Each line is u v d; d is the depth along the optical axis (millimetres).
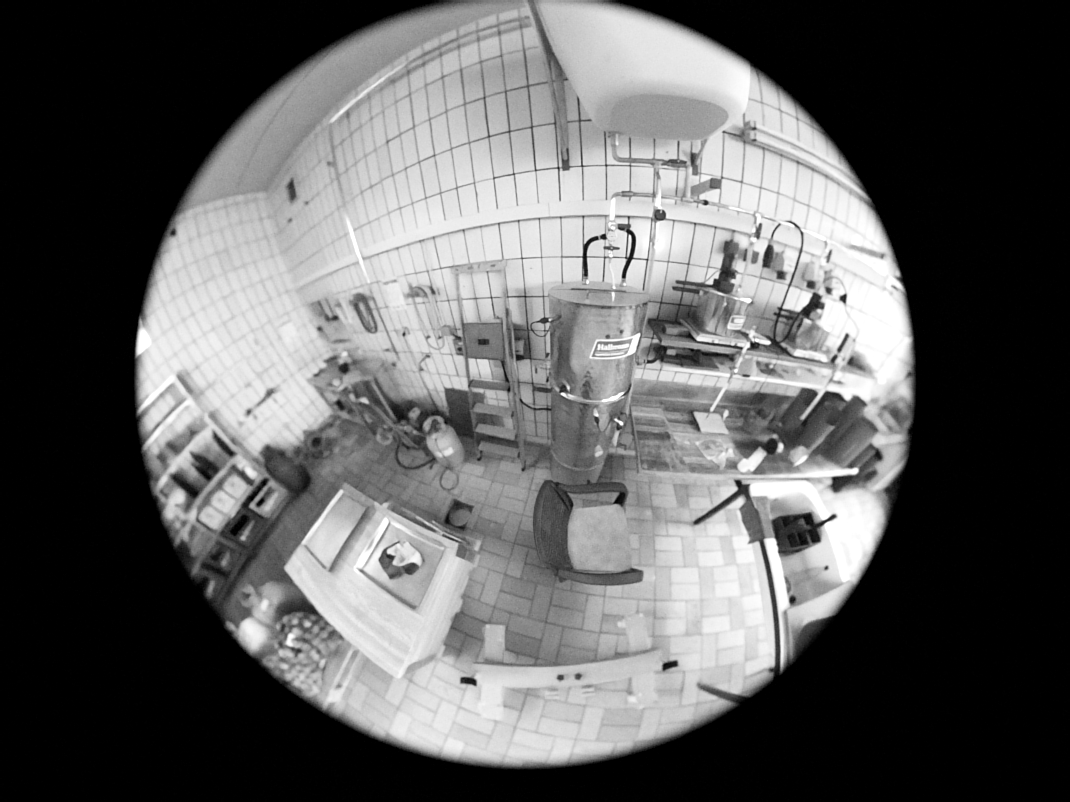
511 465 2008
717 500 1379
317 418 2310
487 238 1141
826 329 541
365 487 1809
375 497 1724
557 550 933
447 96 610
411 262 1353
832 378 609
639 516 1450
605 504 1588
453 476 1936
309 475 1806
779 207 524
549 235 1051
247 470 1144
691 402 1391
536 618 956
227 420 1150
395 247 1274
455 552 971
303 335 2032
